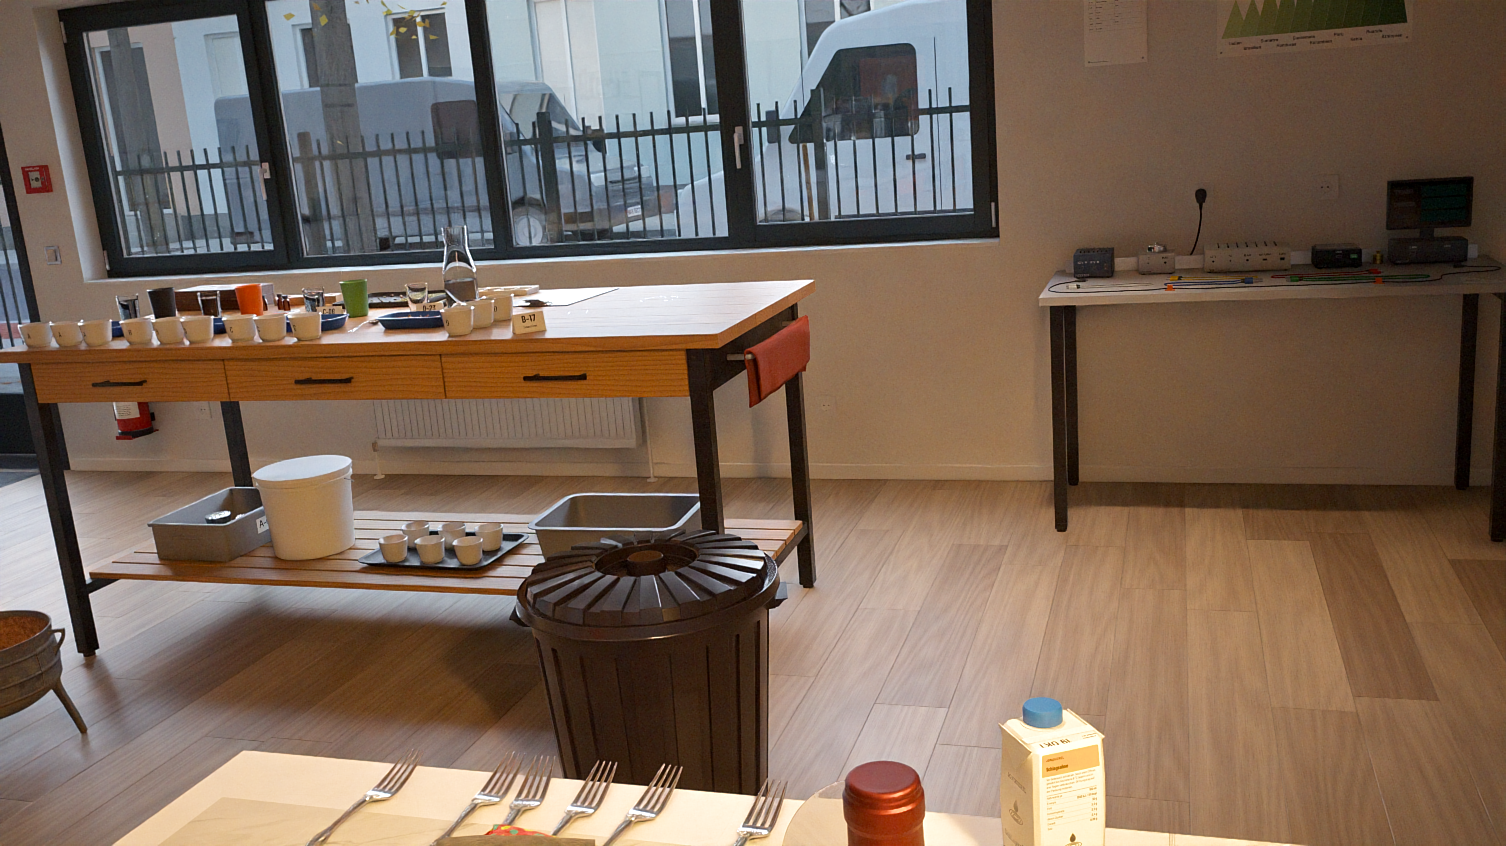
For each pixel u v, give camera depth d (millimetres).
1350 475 4675
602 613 2397
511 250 5632
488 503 5313
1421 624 3475
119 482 6152
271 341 3531
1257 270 4432
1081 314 4833
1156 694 3198
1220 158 4562
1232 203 4586
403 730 3327
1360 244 4495
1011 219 4826
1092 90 4634
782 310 3591
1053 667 3392
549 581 2549
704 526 3250
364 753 3218
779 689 3391
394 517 4352
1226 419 4768
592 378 3247
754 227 5260
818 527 4676
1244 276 4320
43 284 6256
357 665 3766
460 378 3360
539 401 5489
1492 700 3036
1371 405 4609
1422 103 4336
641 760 2481
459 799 1114
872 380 5135
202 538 4014
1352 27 4338
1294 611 3623
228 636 4073
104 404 6321
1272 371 4681
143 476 6232
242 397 3581
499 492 5463
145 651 4003
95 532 5345
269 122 5834
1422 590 3697
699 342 3104
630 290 4005
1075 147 4698
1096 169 4695
